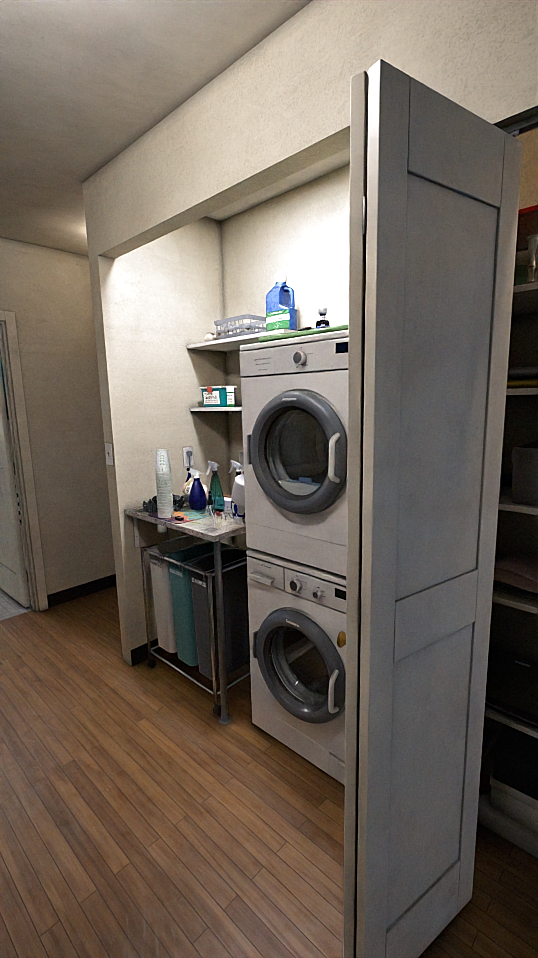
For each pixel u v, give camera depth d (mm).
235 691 2314
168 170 1726
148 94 1567
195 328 2635
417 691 1034
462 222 907
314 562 1666
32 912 1326
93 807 1667
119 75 1473
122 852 1497
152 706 2215
